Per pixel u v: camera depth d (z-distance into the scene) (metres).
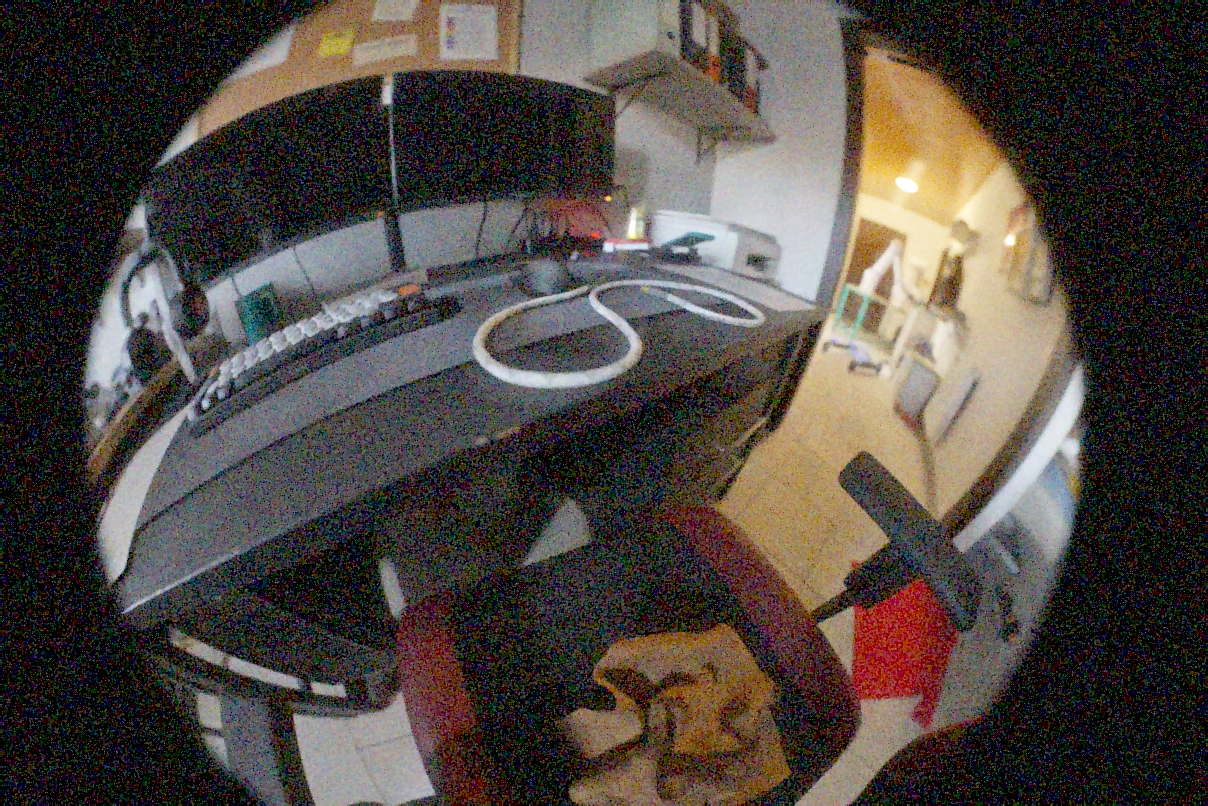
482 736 0.168
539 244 0.668
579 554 0.355
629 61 0.337
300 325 0.205
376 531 0.815
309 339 0.177
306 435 0.129
